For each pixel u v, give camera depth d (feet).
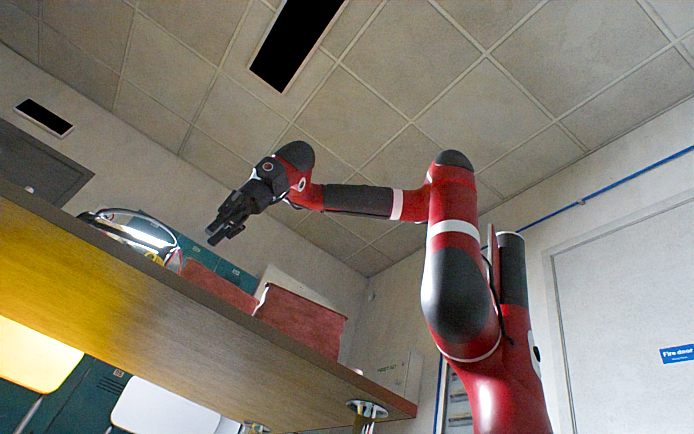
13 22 9.128
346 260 12.602
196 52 8.462
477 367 2.501
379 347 10.191
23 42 9.486
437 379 7.833
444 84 7.551
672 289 5.204
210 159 10.798
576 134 7.586
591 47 6.443
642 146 6.872
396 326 10.090
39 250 2.157
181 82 9.135
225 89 8.962
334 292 12.025
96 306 2.588
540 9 6.239
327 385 2.530
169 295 2.137
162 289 2.103
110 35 8.691
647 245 5.814
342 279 12.435
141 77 9.330
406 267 11.358
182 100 9.524
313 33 7.401
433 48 7.112
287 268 11.457
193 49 8.426
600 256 6.357
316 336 2.877
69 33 8.939
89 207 9.101
